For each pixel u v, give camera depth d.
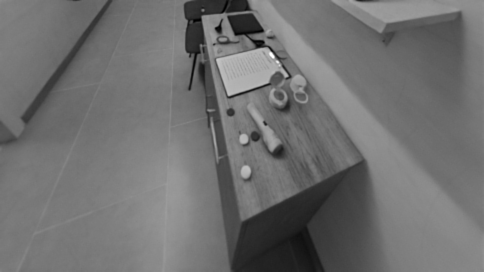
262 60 0.898
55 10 1.683
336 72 0.668
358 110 0.590
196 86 1.700
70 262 0.831
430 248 0.428
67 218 0.942
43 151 1.176
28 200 0.985
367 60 0.547
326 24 0.699
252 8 1.483
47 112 1.385
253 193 0.474
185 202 1.030
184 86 1.688
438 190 0.406
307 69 0.835
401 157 0.475
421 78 0.421
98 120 1.367
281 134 0.607
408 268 0.478
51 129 1.288
